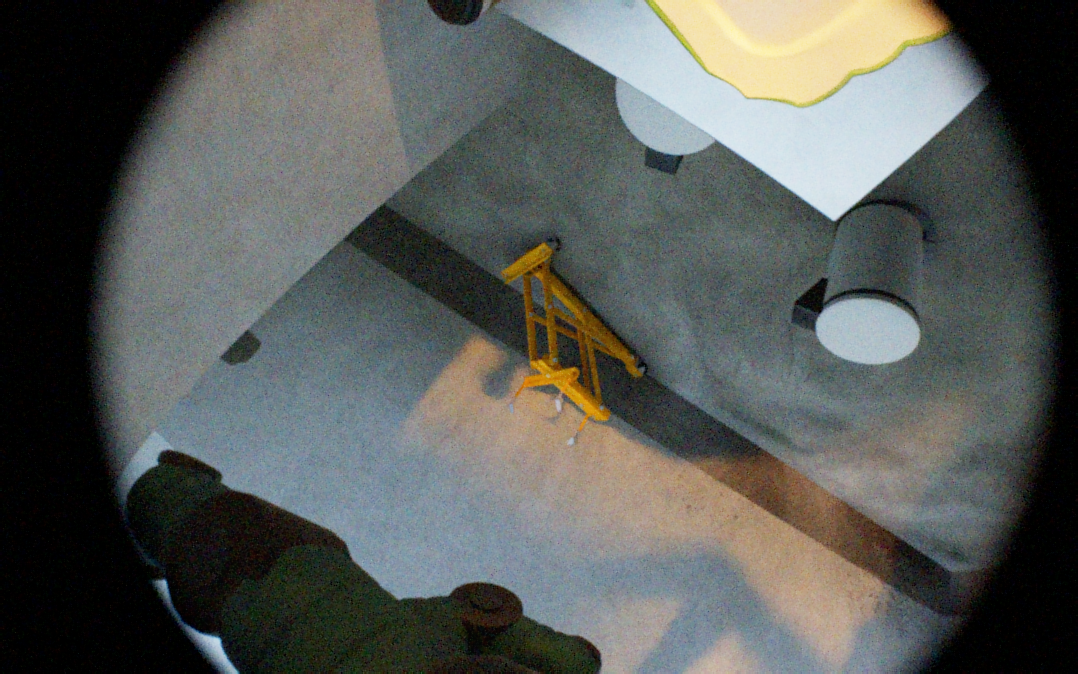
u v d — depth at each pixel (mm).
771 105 405
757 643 2134
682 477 2419
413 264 2502
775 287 1655
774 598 2264
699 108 444
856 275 1065
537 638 70
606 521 2203
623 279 2062
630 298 2148
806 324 1176
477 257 2556
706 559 2259
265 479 1840
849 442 2158
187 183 362
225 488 53
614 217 1788
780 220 1427
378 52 494
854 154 399
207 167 374
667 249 1781
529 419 2314
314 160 510
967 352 1404
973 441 1692
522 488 2157
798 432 2320
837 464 2367
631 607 2056
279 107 413
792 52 351
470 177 2033
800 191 458
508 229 2201
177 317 438
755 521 2428
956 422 1670
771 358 1977
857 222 1199
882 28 295
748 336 1941
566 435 2334
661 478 2382
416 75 589
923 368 1566
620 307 2245
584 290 2285
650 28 403
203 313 475
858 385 1821
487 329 2462
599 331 2363
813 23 328
